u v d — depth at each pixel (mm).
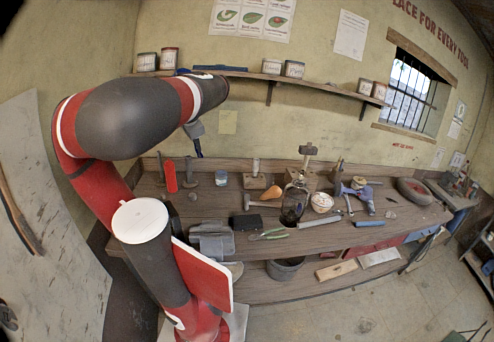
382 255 1457
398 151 1444
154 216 207
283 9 732
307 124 1147
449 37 879
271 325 1142
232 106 989
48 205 256
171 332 489
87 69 365
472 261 1583
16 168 130
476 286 1333
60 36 162
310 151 1000
